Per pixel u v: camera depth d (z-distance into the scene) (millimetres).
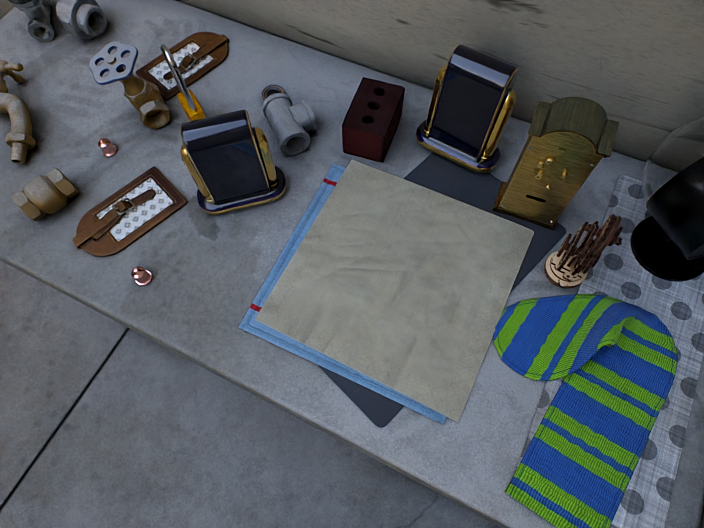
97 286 527
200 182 516
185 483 1017
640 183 552
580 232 441
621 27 457
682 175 411
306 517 982
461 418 457
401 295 506
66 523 996
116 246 542
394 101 553
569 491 426
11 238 556
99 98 637
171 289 522
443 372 472
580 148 417
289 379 478
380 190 560
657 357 470
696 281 503
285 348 489
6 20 703
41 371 1126
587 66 505
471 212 543
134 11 702
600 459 435
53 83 650
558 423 449
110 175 586
